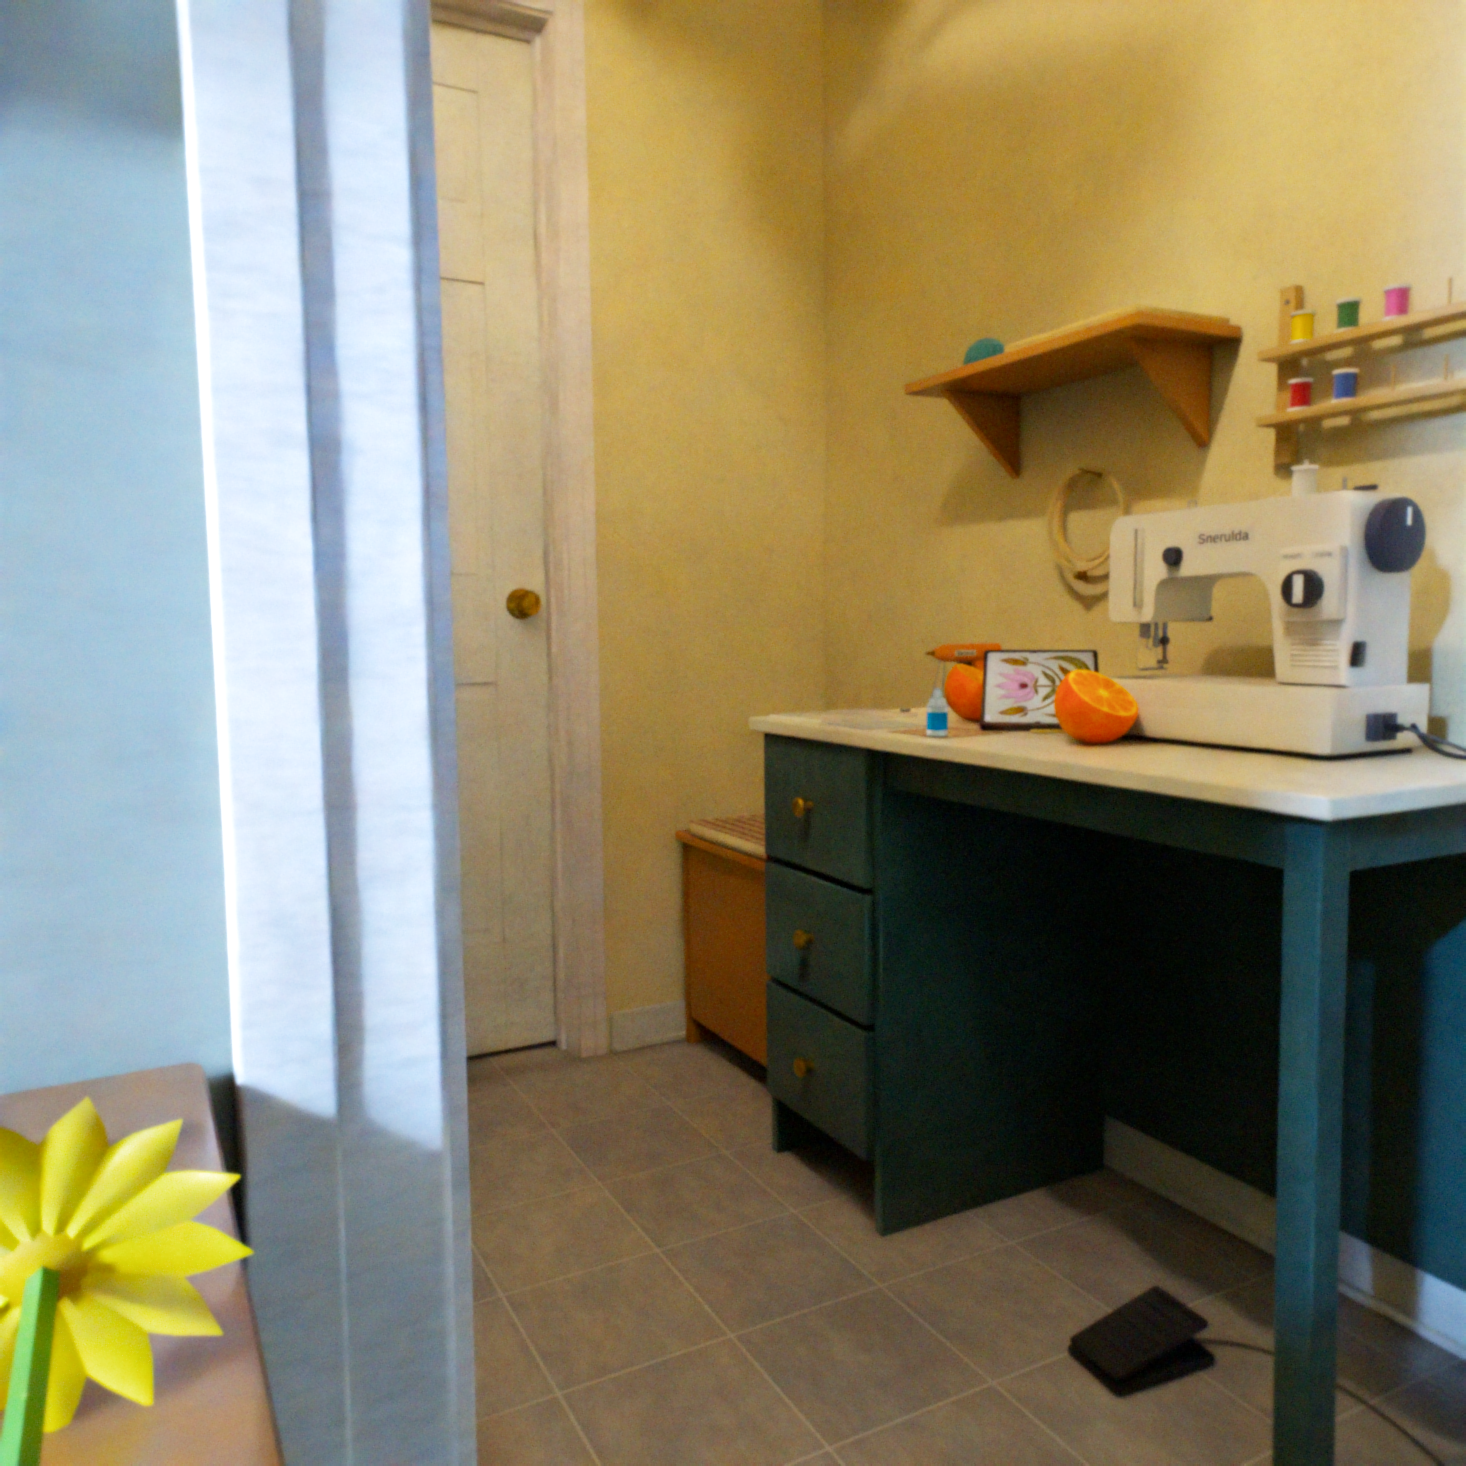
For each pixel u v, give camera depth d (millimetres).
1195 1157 1727
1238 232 1642
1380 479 1477
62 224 293
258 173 297
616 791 2428
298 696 310
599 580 2378
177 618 311
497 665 2378
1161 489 1780
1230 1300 1547
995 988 1777
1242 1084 1647
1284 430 1571
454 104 2266
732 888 2287
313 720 312
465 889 2382
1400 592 1290
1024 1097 1820
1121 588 1535
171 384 306
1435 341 1410
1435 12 1395
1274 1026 1596
